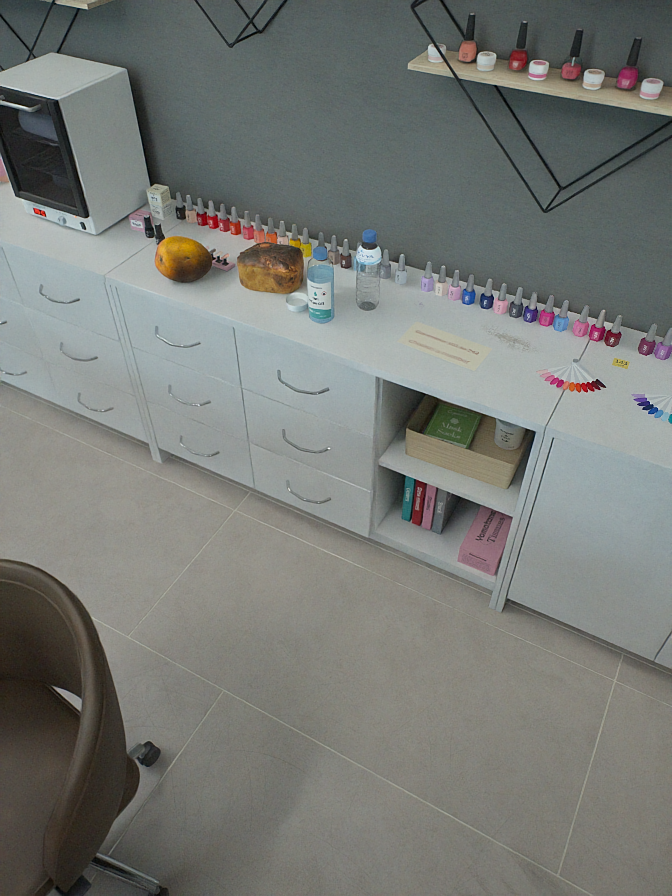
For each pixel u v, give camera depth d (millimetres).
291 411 1957
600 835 1667
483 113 1645
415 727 1843
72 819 1086
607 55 1454
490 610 2085
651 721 1856
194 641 2013
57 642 1299
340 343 1747
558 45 1485
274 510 2348
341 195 1971
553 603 1934
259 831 1670
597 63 1472
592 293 1796
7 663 1415
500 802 1716
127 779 1327
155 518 2323
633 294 1746
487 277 1912
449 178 1786
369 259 1728
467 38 1502
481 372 1670
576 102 1537
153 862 1626
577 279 1791
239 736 1825
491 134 1667
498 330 1786
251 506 2360
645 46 1414
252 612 2079
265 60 1826
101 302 2063
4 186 2326
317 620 2061
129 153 2097
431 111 1701
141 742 1815
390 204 1914
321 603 2100
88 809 1121
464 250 1894
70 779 1080
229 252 2045
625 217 1639
